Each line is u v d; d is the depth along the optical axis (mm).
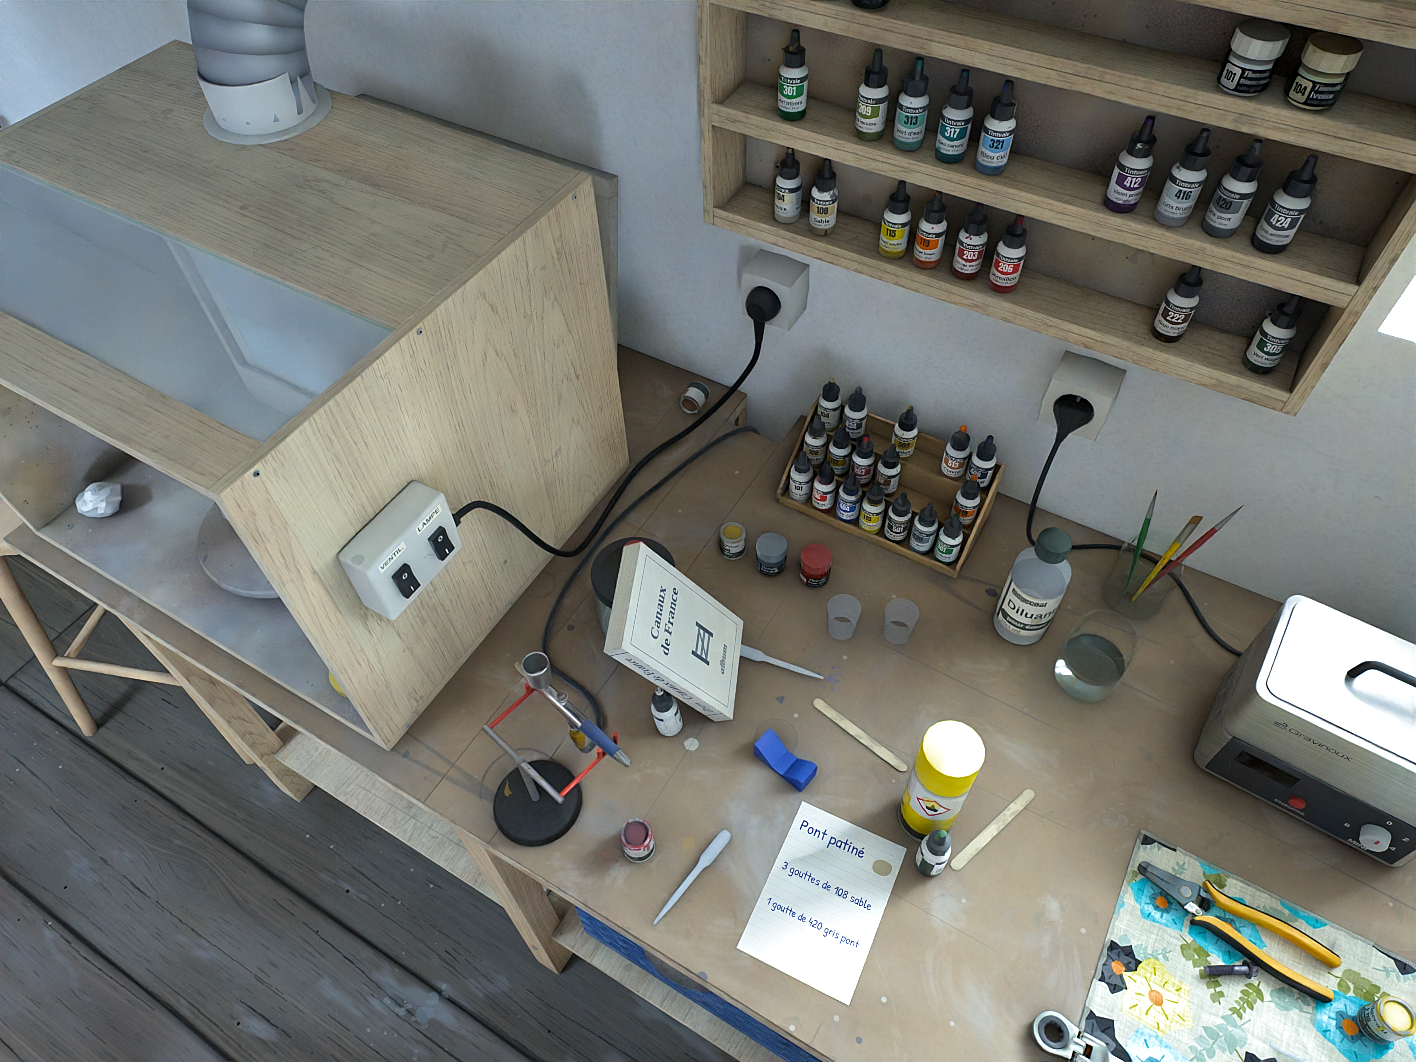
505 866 1178
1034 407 1034
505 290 826
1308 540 973
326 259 800
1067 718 965
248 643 1024
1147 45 728
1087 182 810
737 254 1100
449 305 770
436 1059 1498
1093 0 725
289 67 898
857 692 987
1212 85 690
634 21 953
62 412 696
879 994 811
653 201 1110
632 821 873
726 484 1165
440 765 947
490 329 830
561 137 1114
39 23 1521
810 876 872
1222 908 843
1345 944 827
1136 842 884
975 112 833
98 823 1744
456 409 832
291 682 993
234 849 1713
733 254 1104
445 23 1083
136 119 947
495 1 1025
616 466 1154
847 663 1008
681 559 1096
